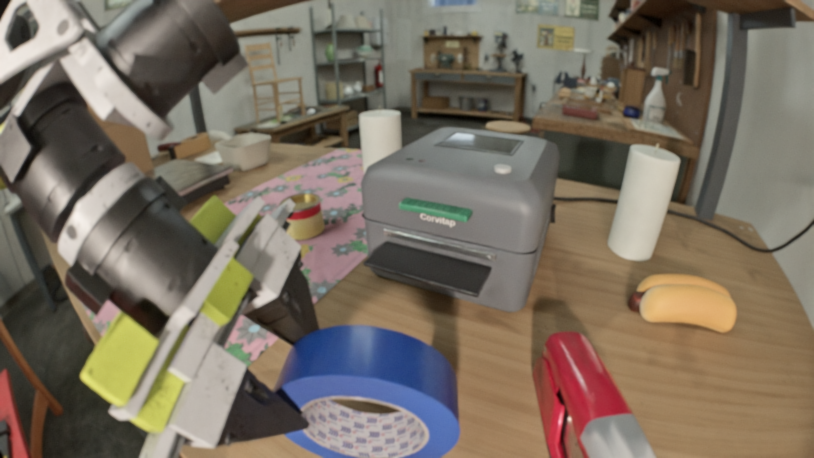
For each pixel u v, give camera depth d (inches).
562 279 16.04
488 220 12.21
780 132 17.88
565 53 184.79
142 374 3.85
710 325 11.53
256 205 7.45
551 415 8.82
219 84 5.36
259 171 31.55
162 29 3.79
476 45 206.24
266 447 8.86
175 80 4.48
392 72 233.80
